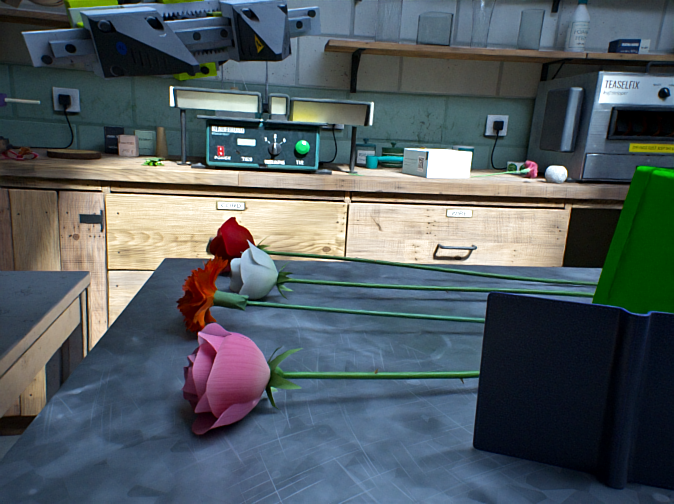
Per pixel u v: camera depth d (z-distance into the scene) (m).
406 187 1.793
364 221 1.804
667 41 2.405
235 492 0.282
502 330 0.311
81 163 1.743
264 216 1.767
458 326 0.521
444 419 0.358
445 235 1.843
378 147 2.376
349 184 1.772
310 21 0.453
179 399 0.366
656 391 0.299
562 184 1.898
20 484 0.285
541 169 2.220
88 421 0.339
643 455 0.307
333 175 1.837
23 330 0.529
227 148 1.775
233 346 0.329
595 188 1.860
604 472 0.308
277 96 1.819
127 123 2.252
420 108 2.357
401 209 1.808
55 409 0.351
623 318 0.291
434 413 0.365
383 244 1.828
